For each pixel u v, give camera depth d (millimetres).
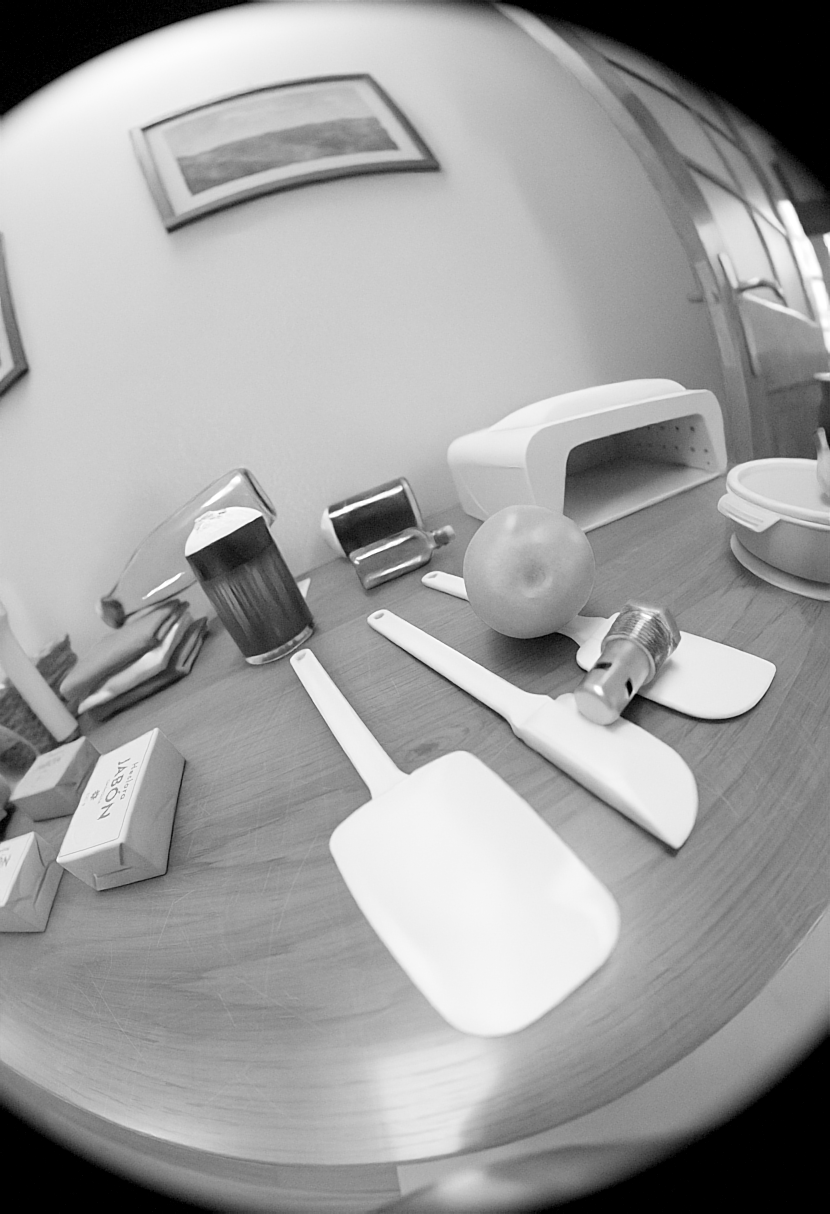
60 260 226
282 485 461
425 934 70
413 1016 56
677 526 214
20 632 429
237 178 242
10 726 249
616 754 95
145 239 261
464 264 375
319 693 206
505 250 369
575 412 241
